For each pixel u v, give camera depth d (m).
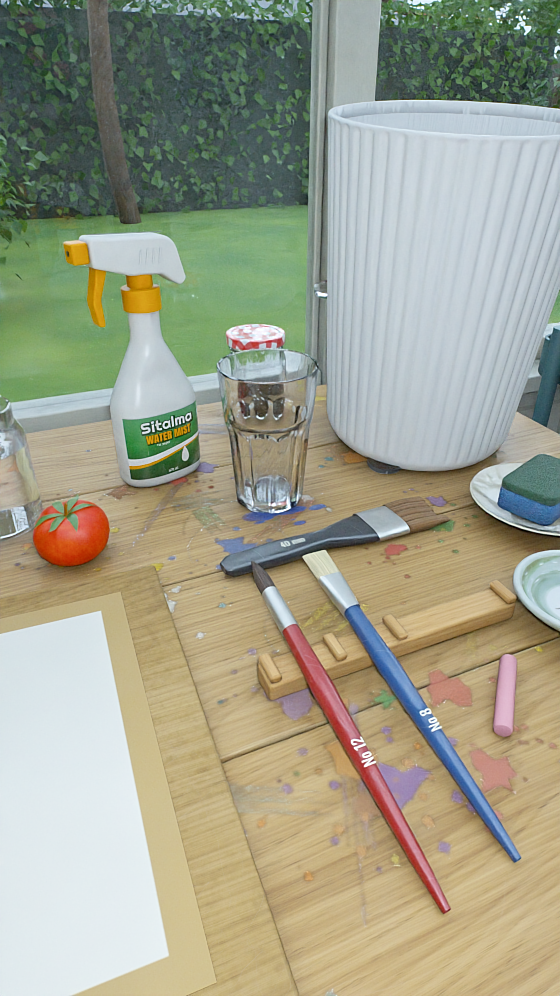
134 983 0.252
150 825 0.307
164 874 0.288
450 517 0.561
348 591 0.423
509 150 0.431
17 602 0.448
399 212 0.477
